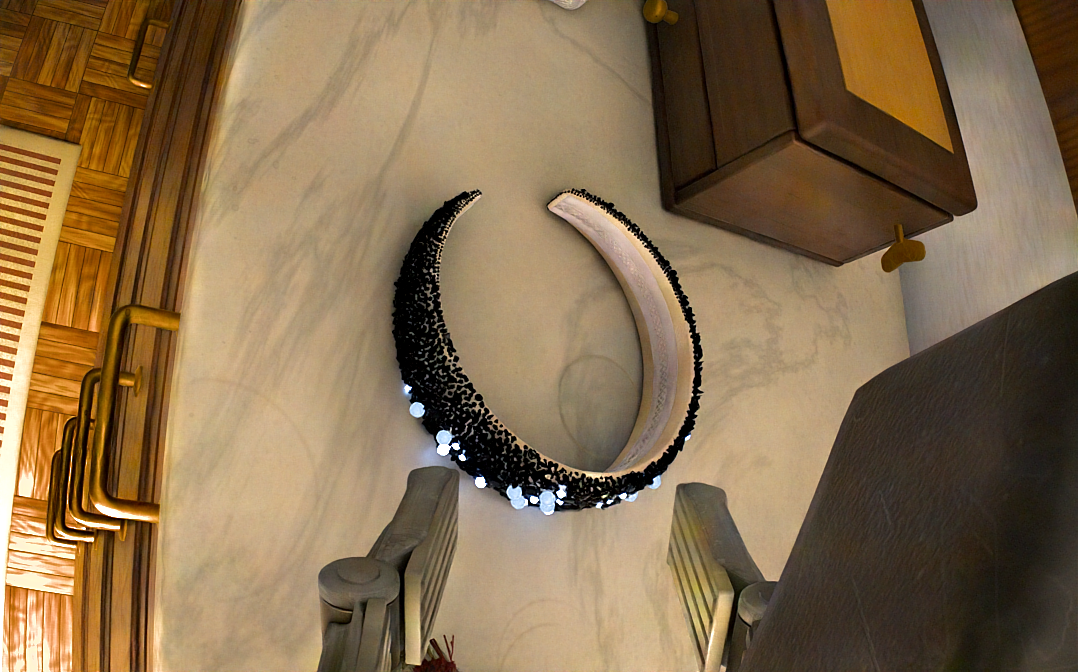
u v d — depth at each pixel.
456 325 0.389
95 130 1.149
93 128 1.147
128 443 0.536
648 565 0.415
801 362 0.526
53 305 1.058
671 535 0.230
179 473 0.301
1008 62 0.586
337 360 0.351
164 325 0.403
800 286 0.546
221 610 0.295
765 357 0.507
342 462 0.340
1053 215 0.542
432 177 0.402
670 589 0.419
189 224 0.494
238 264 0.336
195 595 0.291
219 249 0.333
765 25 0.434
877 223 0.499
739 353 0.494
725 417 0.473
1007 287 0.567
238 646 0.295
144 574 0.439
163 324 0.402
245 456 0.318
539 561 0.381
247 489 0.315
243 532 0.309
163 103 0.798
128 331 0.659
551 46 0.473
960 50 0.627
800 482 0.497
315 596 0.318
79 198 1.113
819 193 0.461
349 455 0.343
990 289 0.579
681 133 0.479
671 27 0.499
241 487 0.313
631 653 0.396
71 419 0.658
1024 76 0.573
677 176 0.477
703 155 0.461
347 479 0.340
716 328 0.488
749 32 0.443
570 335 0.425
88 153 1.135
